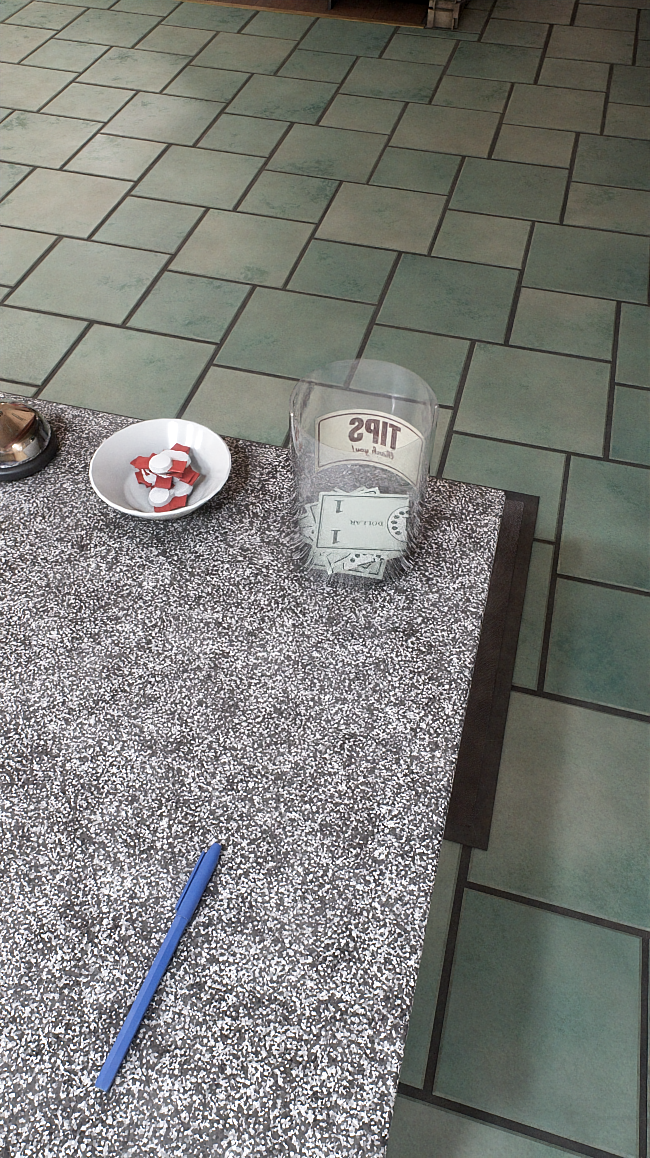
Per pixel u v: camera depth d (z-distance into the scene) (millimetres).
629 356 2461
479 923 1434
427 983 1373
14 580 688
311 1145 446
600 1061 1307
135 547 712
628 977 1383
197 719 607
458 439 2224
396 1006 489
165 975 498
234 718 608
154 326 2536
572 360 2447
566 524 2030
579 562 1953
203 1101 458
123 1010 486
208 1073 467
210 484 739
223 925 516
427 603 677
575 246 2852
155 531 724
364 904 525
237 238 2867
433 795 572
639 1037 1330
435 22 4122
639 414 2295
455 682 629
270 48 3952
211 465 751
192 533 723
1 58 3830
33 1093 460
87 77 3711
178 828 555
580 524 2031
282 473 772
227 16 4211
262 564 702
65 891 529
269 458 785
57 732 600
